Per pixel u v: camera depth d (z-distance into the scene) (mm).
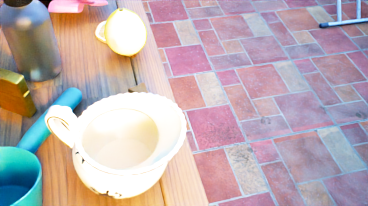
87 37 474
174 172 345
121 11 411
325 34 2037
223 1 2192
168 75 1701
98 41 470
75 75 424
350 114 1625
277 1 2240
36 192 275
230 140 1465
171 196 328
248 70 1774
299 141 1494
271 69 1793
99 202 318
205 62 1789
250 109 1594
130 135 358
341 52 1936
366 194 1351
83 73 427
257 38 1962
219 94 1642
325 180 1376
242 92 1664
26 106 361
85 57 447
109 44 425
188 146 367
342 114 1621
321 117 1597
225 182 1330
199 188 335
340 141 1513
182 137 283
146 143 354
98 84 417
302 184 1355
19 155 305
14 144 352
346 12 2213
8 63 428
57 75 421
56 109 278
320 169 1408
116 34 410
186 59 1793
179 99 1599
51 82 413
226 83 1697
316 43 1972
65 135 302
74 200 318
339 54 1921
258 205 1280
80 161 288
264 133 1506
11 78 337
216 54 1839
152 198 325
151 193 328
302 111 1613
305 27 2069
